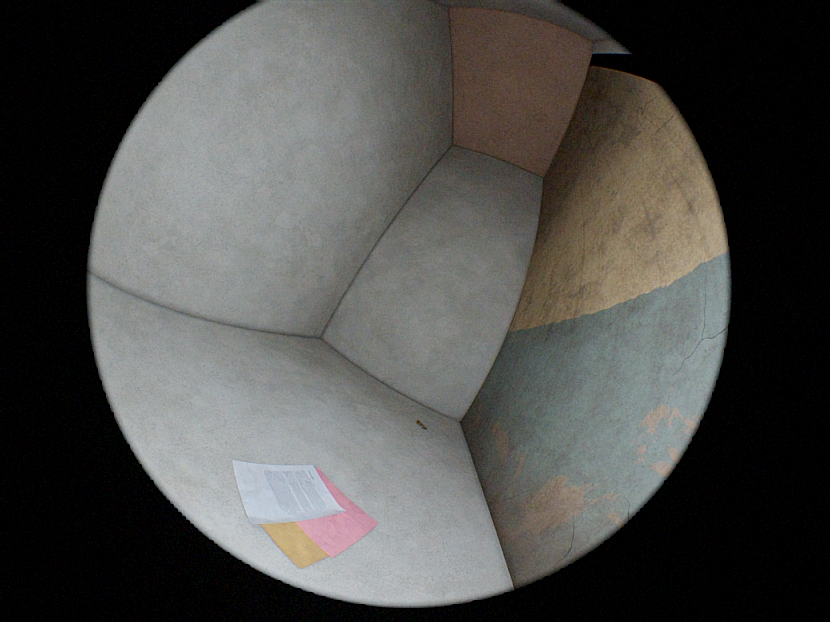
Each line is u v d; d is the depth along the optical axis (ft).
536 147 5.872
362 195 4.863
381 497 1.102
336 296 6.060
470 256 6.313
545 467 1.013
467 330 5.566
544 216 5.782
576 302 2.346
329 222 4.263
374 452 1.959
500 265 6.066
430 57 2.896
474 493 1.454
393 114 3.837
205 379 1.079
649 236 0.802
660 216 0.557
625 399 0.633
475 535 0.569
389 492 1.226
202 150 0.887
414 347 5.622
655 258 0.704
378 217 6.198
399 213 7.290
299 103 1.752
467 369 5.187
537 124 4.745
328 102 2.187
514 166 7.601
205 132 0.749
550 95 3.041
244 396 1.442
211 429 0.641
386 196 5.967
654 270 0.716
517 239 6.285
